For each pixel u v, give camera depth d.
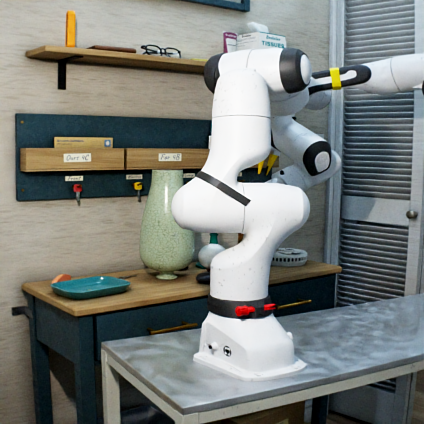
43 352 1.561
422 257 2.108
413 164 2.071
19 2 1.475
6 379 1.563
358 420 2.320
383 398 2.217
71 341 1.378
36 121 1.531
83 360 1.345
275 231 1.138
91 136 1.630
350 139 2.256
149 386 1.060
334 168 1.627
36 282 1.557
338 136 2.228
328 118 2.196
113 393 1.272
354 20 2.191
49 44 1.539
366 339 1.307
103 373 1.275
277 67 1.183
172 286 1.543
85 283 1.512
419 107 2.036
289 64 1.173
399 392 2.167
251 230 1.143
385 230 2.185
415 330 1.369
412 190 2.082
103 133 1.651
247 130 1.125
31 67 1.518
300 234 2.172
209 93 1.865
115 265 1.732
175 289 1.511
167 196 1.568
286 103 1.364
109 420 1.275
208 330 1.172
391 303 1.618
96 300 1.388
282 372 1.088
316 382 1.077
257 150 1.131
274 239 1.145
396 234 2.217
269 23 1.981
